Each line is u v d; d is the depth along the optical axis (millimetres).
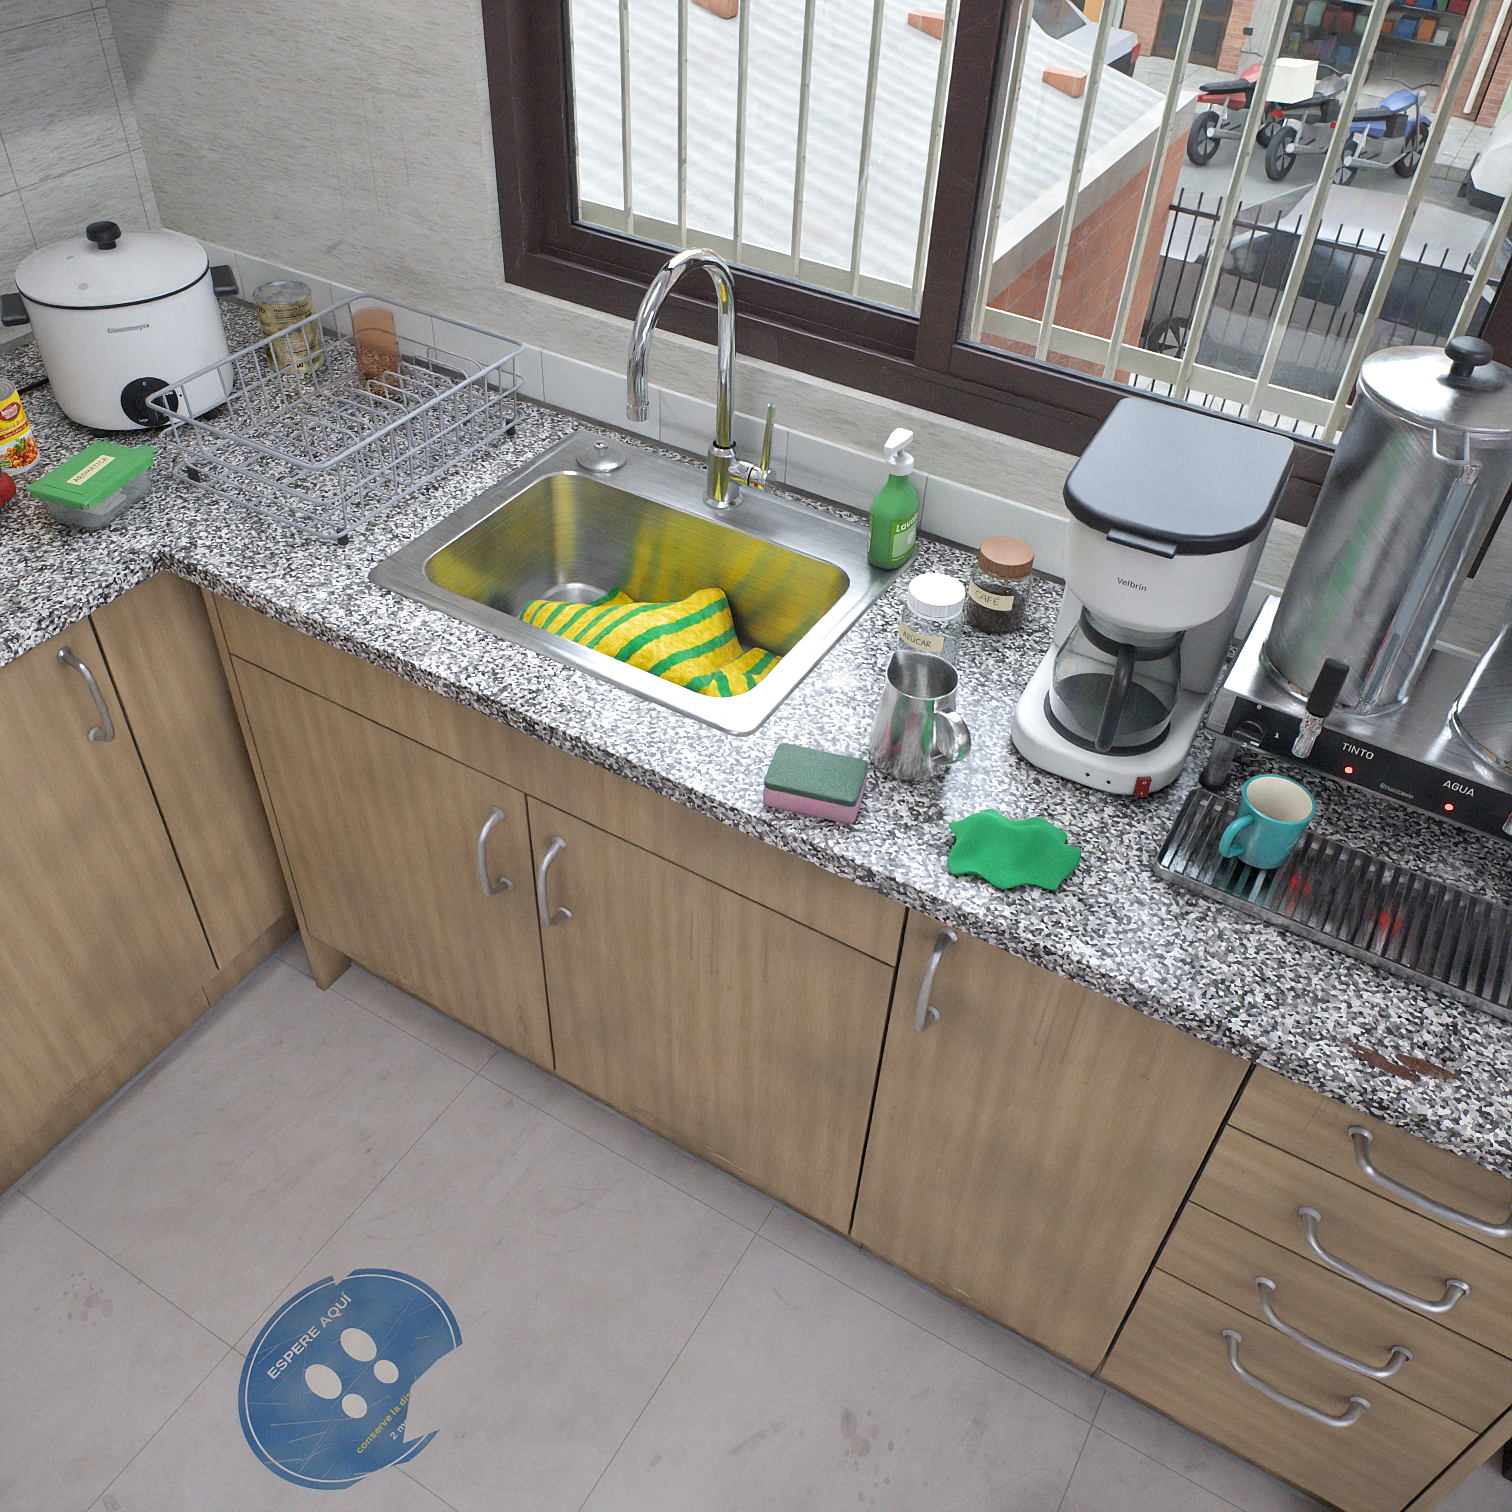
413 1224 1947
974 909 1245
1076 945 1218
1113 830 1330
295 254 2033
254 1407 1747
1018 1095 1429
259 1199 1966
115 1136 2032
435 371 2022
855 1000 1483
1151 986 1186
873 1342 1845
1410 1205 1222
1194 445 1271
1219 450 1266
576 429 1878
